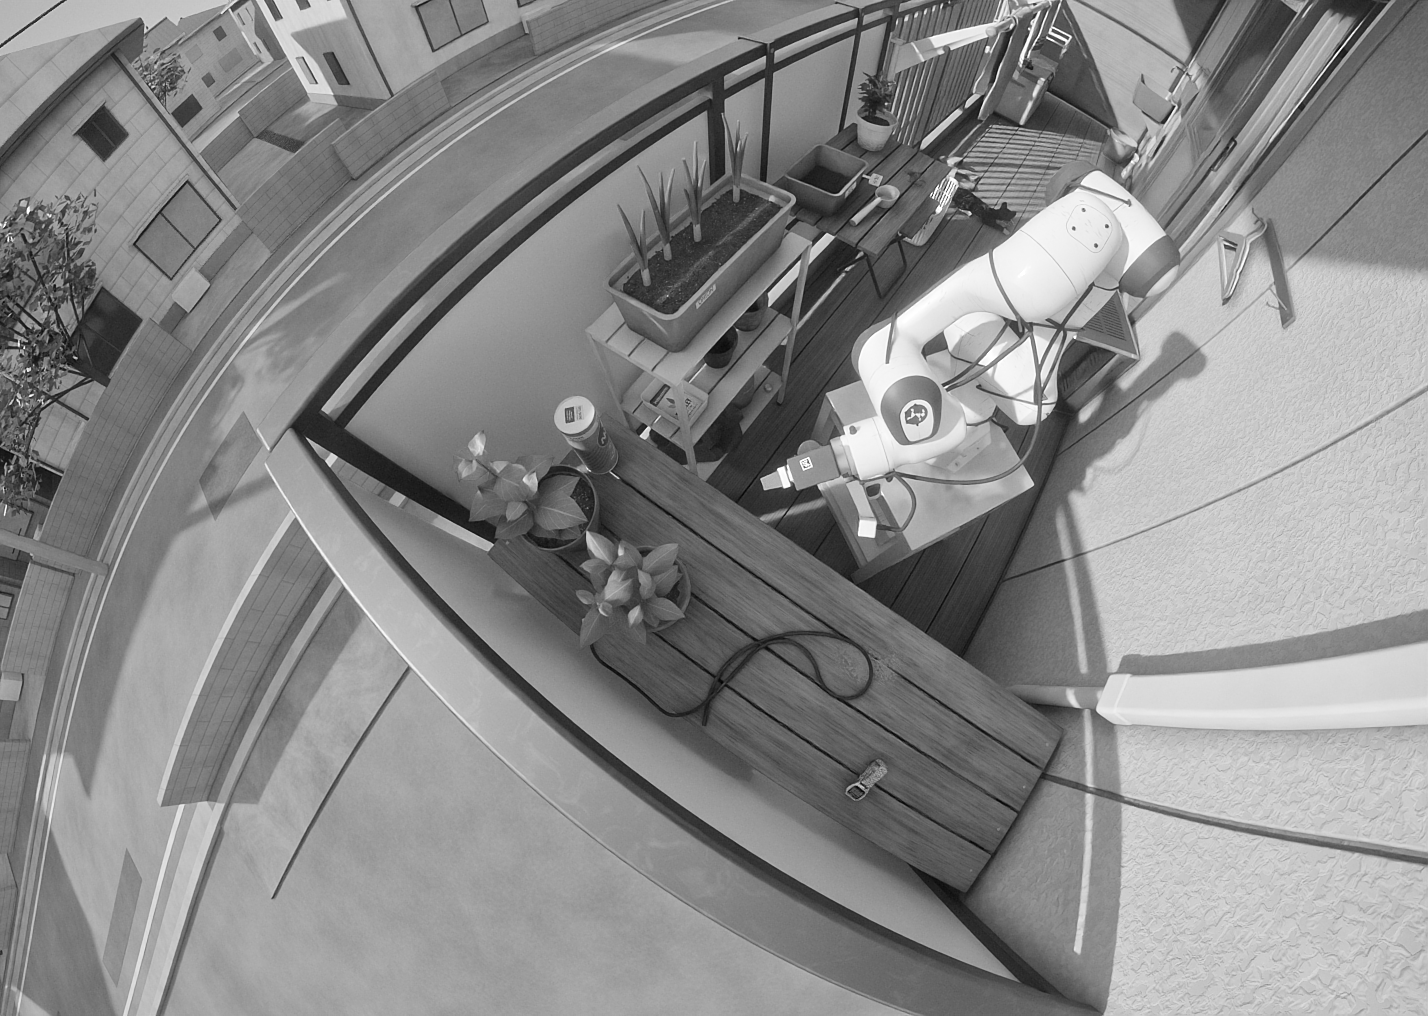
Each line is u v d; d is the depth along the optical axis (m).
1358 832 0.138
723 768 0.786
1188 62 1.624
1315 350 0.470
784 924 0.333
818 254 1.887
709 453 1.532
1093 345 1.335
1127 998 0.256
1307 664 0.294
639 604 0.632
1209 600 0.585
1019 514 1.644
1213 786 0.378
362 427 0.637
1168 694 0.520
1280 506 0.490
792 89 0.998
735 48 0.750
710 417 1.234
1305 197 0.508
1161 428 1.014
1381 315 0.290
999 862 0.679
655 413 1.238
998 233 2.107
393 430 0.700
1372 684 0.187
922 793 0.721
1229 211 0.888
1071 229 0.424
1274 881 0.201
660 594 0.657
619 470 0.900
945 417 0.636
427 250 0.566
